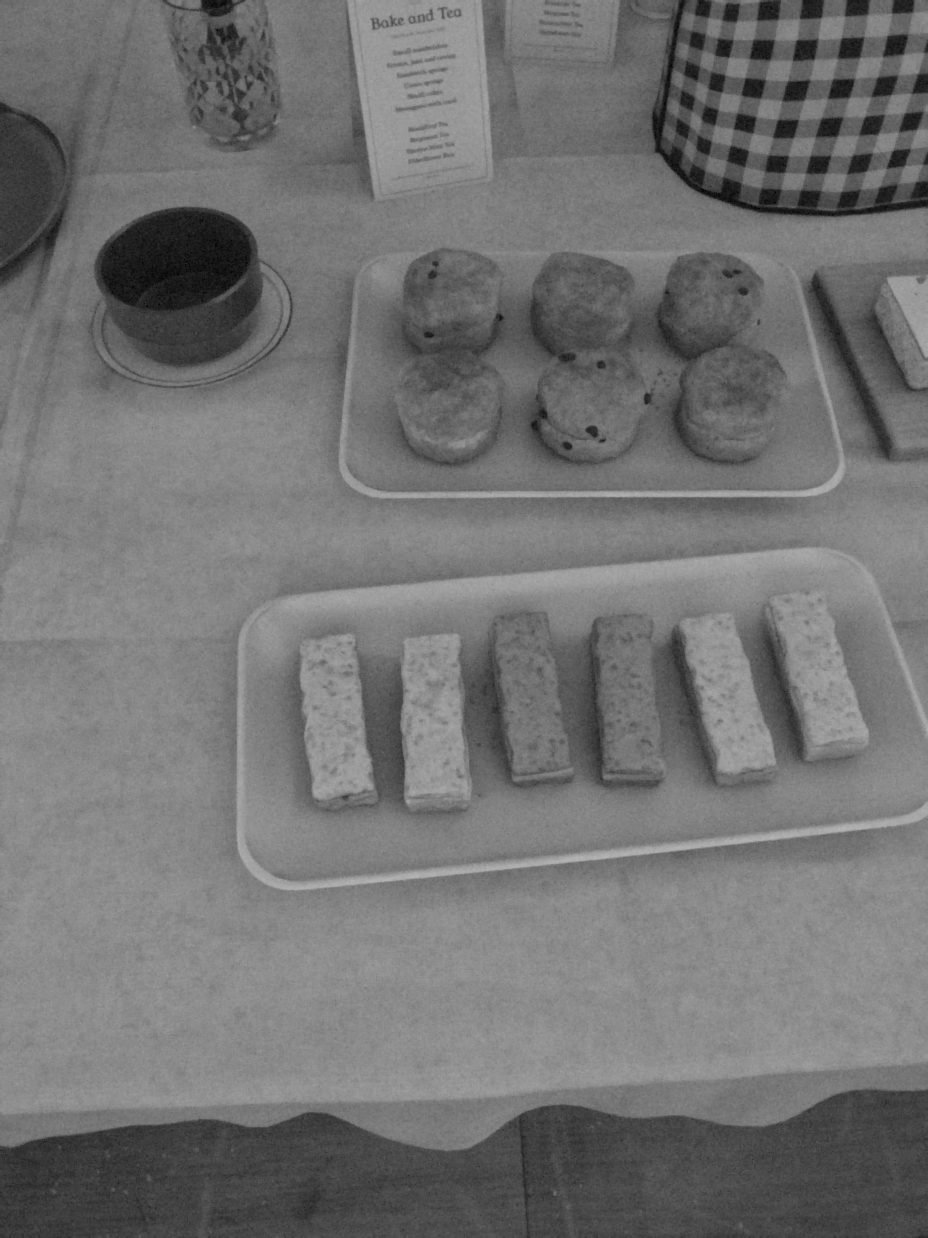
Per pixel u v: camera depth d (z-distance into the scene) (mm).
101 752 564
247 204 805
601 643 560
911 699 553
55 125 865
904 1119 1139
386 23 724
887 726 555
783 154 750
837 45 681
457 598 596
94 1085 474
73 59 917
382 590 592
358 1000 495
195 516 647
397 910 518
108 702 580
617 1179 1114
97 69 902
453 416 619
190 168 829
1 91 894
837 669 546
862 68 692
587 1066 480
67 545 635
